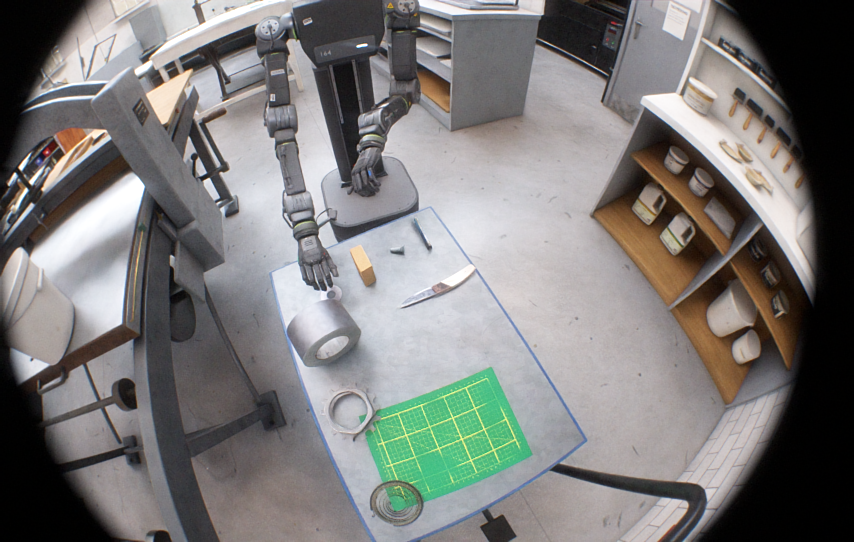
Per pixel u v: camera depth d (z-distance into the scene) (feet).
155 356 1.847
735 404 2.595
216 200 5.707
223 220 5.801
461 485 1.565
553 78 9.134
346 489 1.589
